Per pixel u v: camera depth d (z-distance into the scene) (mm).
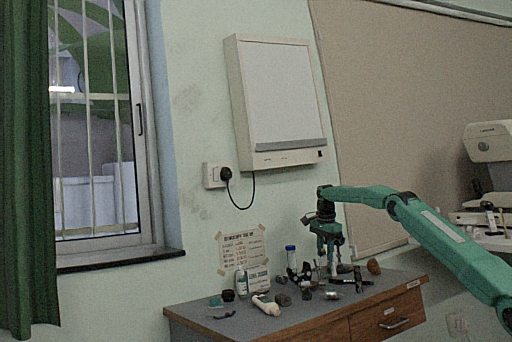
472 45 2648
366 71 2062
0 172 1146
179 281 1292
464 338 1703
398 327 1104
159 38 1582
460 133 2271
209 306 1184
